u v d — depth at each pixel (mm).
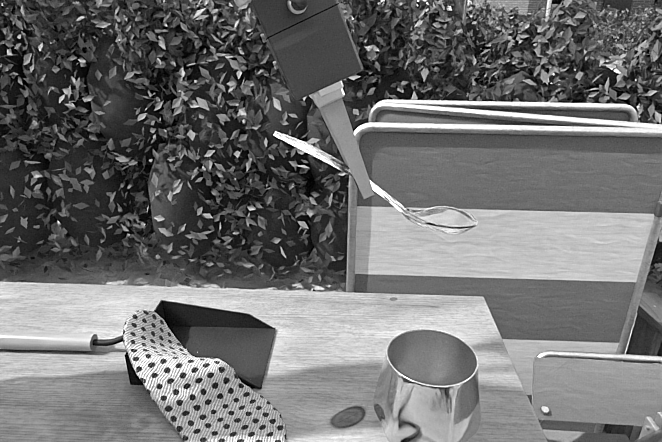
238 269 2860
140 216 2798
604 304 1374
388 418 401
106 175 2294
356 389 499
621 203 1260
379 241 1328
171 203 2326
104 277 2759
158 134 2489
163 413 454
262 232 2573
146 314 538
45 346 537
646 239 1296
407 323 603
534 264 1338
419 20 2022
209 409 464
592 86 2297
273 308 629
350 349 556
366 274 1366
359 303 642
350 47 319
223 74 2275
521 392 498
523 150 1217
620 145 1204
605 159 1218
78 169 2315
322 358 542
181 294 657
